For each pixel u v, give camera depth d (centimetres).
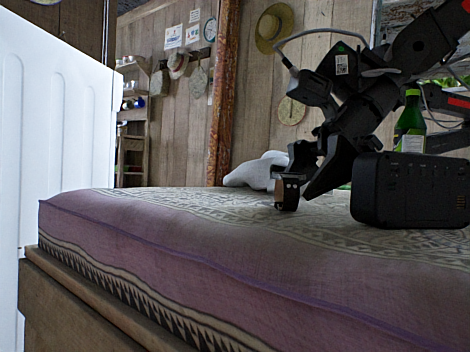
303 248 29.8
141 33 426.5
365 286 23.5
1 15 70.2
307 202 58.9
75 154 98.5
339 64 47.4
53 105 88.3
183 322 34.7
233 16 299.3
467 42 477.1
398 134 73.8
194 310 33.5
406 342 20.2
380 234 33.7
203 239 35.4
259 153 294.5
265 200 59.6
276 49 44.7
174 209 44.8
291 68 45.1
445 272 22.8
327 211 47.3
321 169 41.8
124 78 455.5
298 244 30.6
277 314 26.6
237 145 312.7
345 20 240.6
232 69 303.7
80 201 57.1
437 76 2082.7
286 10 274.7
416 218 36.2
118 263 44.1
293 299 25.6
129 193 59.8
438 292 21.2
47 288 55.2
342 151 42.6
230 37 298.7
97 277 48.4
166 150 389.4
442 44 44.8
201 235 36.1
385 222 35.3
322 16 253.0
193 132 356.0
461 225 38.1
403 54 45.1
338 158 42.6
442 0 371.6
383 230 35.3
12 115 75.1
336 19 245.4
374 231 34.7
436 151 94.2
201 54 344.0
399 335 20.3
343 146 41.6
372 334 21.5
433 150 93.8
